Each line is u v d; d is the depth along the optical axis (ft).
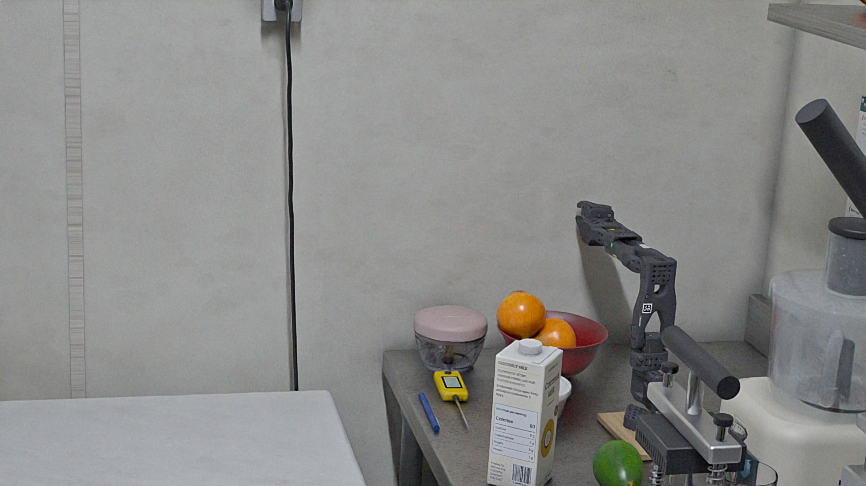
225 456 6.713
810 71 7.742
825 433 5.736
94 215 7.329
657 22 7.714
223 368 7.734
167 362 7.651
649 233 8.076
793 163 7.947
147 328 7.570
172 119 7.275
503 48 7.561
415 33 7.430
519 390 6.100
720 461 4.576
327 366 7.868
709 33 7.801
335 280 7.731
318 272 7.695
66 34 7.027
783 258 8.077
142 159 7.300
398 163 7.617
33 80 7.062
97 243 7.375
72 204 7.280
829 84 7.538
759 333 8.149
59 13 6.996
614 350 8.061
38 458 6.579
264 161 7.448
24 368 7.482
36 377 7.511
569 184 7.876
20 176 7.186
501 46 7.556
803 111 3.497
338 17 7.314
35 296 7.383
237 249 7.555
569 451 6.676
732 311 8.347
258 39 7.254
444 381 7.289
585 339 7.705
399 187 7.658
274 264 7.626
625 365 7.836
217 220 7.484
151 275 7.490
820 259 7.653
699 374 4.678
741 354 8.115
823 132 3.451
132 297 7.502
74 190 7.261
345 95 7.442
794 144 7.933
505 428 6.175
